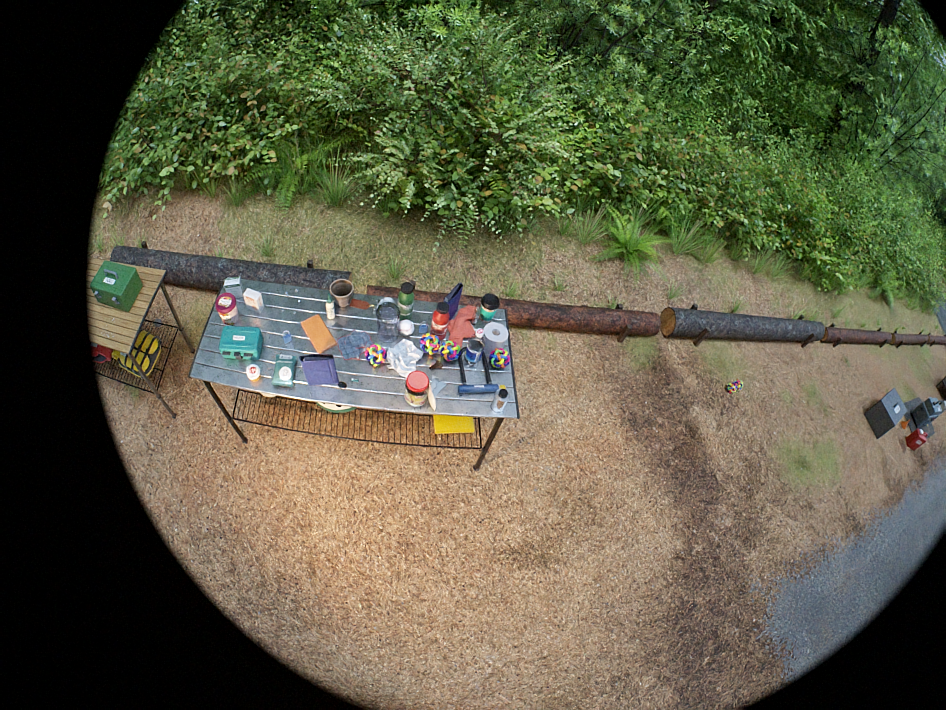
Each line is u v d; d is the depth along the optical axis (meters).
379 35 3.266
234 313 1.459
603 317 3.132
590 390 2.842
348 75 2.661
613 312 3.186
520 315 2.919
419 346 1.791
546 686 1.333
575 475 2.350
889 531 2.480
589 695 1.322
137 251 1.901
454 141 2.824
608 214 4.038
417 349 1.763
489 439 1.892
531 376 2.776
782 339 3.869
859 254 4.676
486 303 1.916
